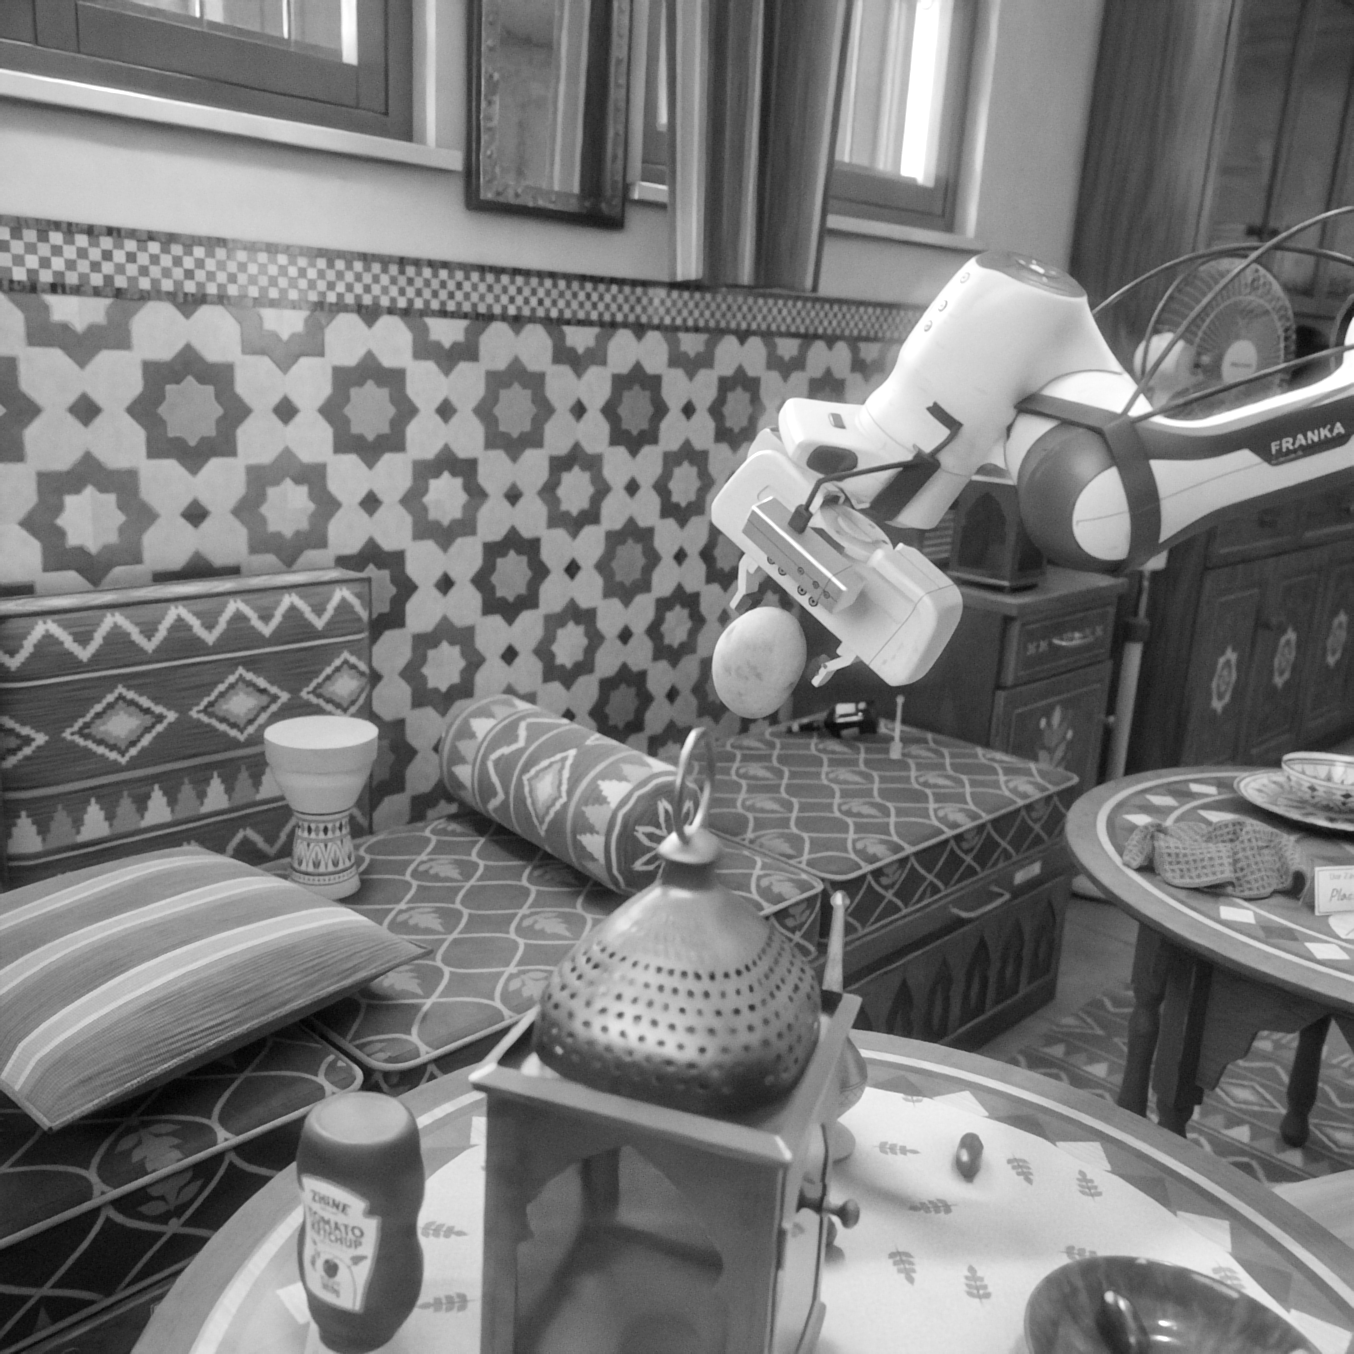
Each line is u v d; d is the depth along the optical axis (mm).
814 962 1757
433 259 1860
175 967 1190
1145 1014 1823
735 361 2359
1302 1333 769
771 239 2094
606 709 2309
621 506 2230
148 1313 1115
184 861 1404
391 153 1756
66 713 1504
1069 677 2531
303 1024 1363
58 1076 1072
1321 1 3267
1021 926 2195
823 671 960
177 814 1629
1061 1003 2355
